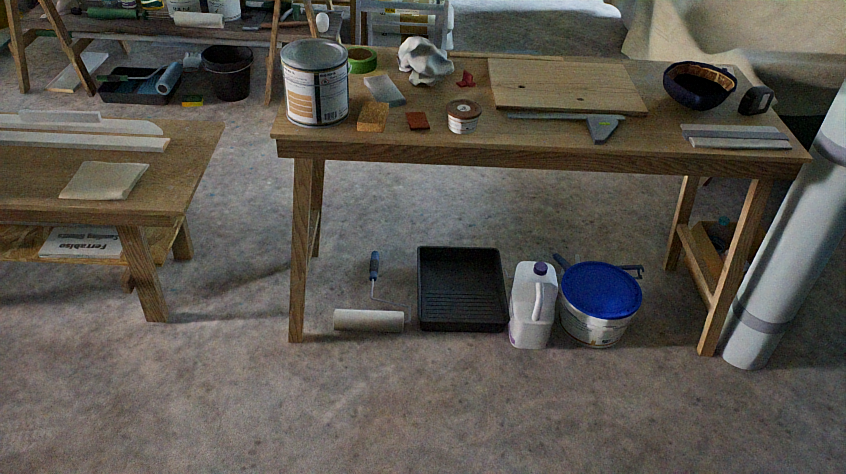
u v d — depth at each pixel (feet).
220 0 10.477
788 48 9.410
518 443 6.080
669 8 10.565
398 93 5.551
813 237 5.759
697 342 7.170
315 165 7.033
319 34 10.516
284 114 5.309
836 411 6.561
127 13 10.442
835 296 7.863
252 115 10.343
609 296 6.891
